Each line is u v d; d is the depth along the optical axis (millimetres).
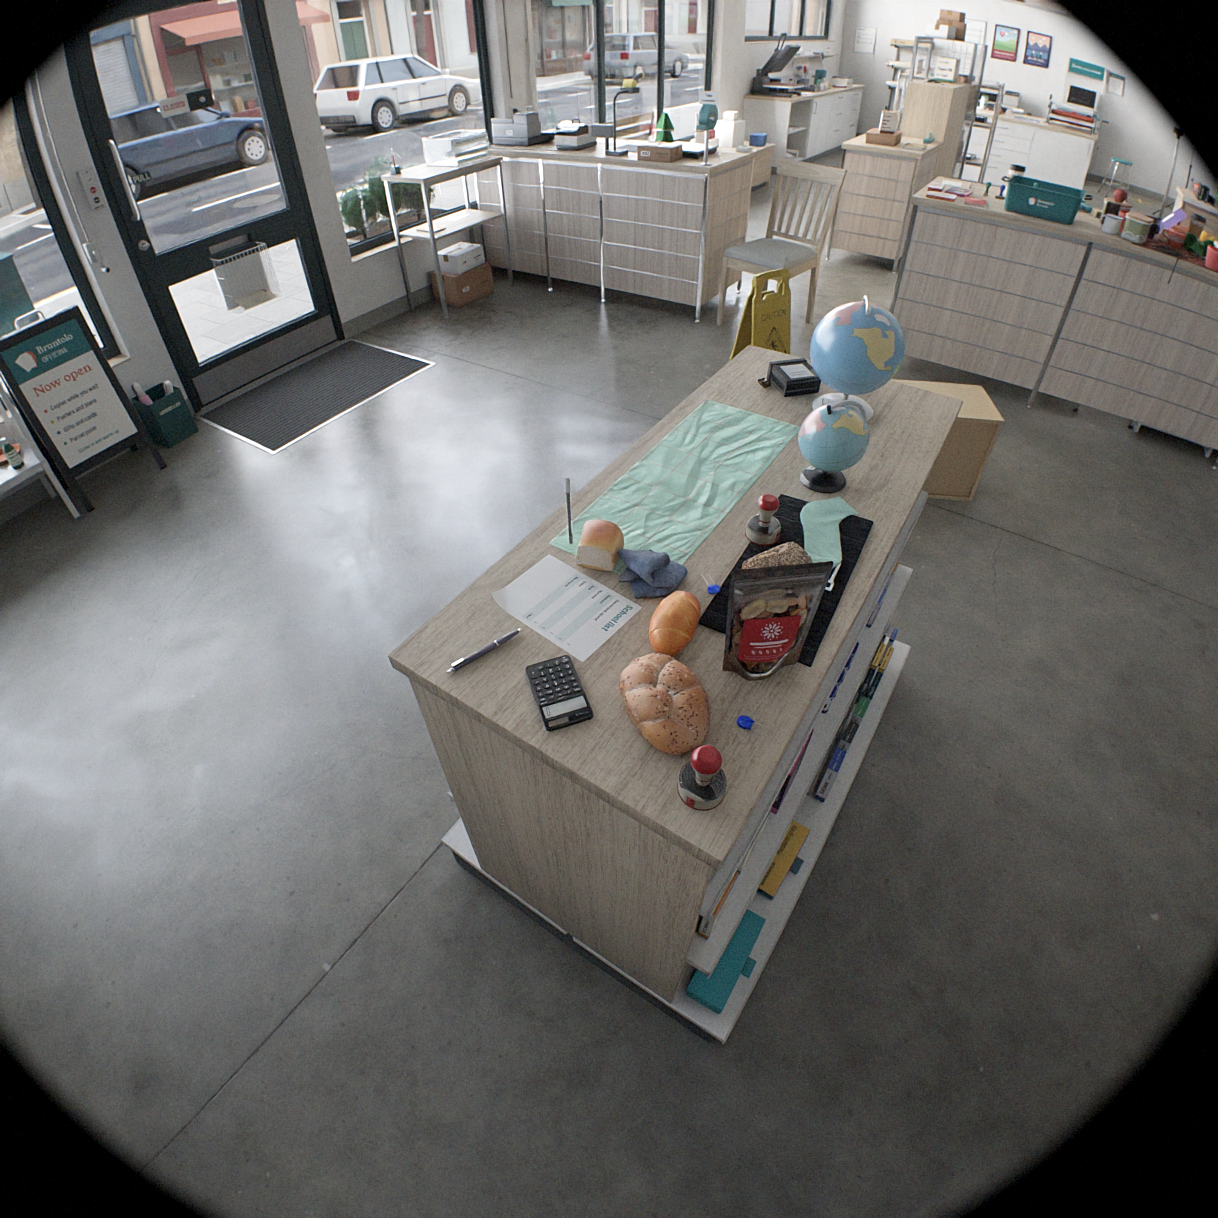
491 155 4322
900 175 4439
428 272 4631
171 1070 1311
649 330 4155
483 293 4710
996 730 1904
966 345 3336
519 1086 1310
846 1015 1379
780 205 6487
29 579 2615
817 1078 1289
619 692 922
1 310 2772
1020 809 1712
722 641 984
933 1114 1208
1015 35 7590
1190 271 2476
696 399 1536
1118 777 1751
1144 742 1827
